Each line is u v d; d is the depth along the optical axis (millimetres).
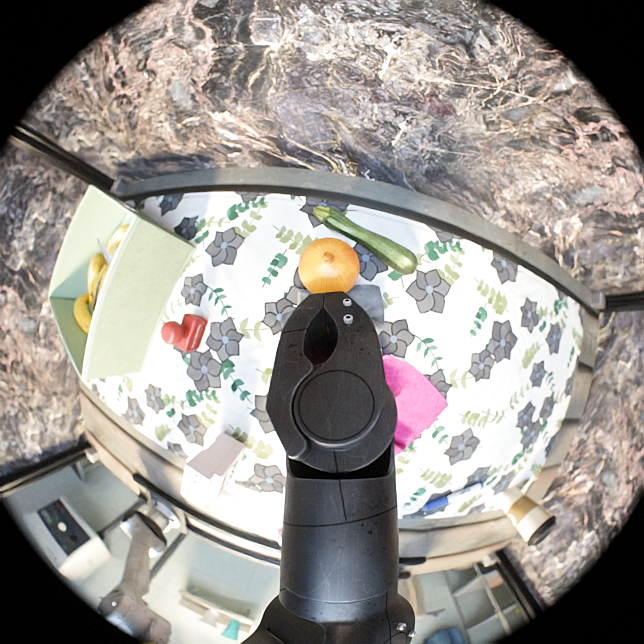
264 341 316
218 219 326
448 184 250
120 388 346
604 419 163
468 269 292
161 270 278
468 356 291
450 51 52
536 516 149
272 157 292
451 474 288
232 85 135
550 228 203
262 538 317
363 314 137
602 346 227
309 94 154
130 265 215
